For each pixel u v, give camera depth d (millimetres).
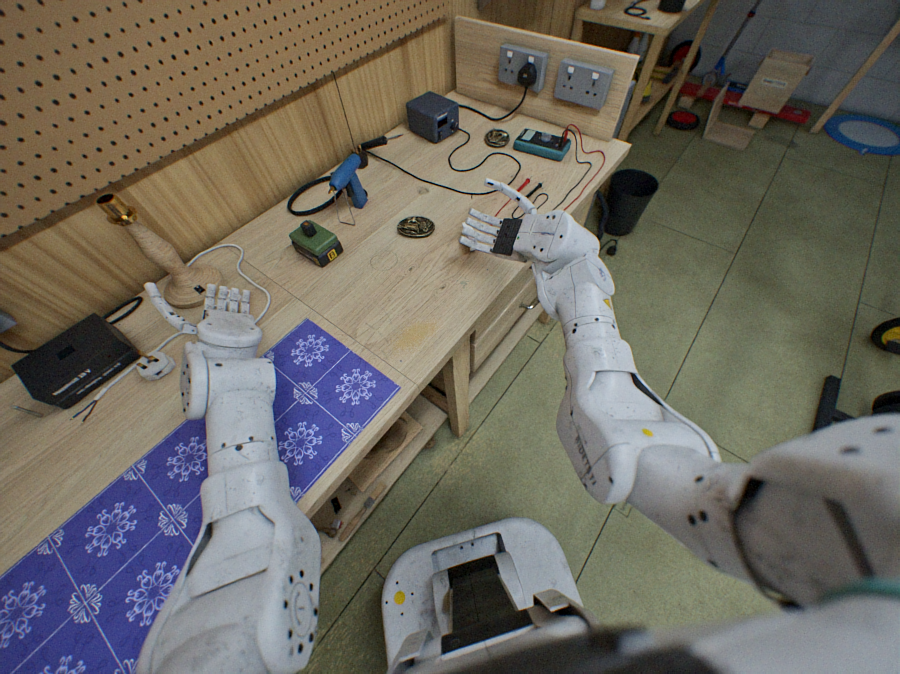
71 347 657
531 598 894
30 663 458
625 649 103
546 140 1008
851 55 2578
